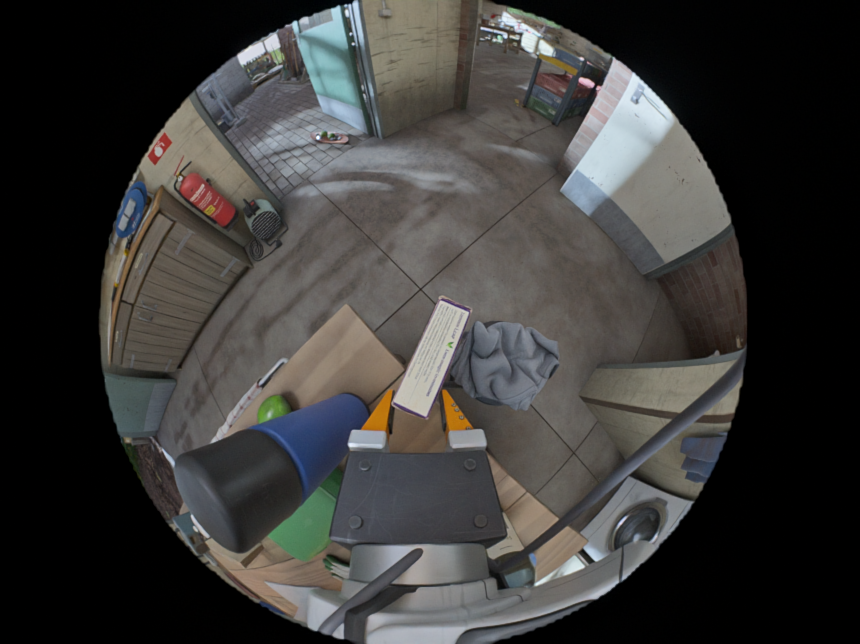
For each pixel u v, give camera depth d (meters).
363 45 0.553
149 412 0.747
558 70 2.107
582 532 0.770
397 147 1.331
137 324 0.504
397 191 1.240
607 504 0.808
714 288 0.561
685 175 0.355
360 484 0.078
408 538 0.057
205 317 1.024
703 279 0.655
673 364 0.498
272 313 1.105
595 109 0.649
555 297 1.096
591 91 1.090
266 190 1.035
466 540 0.056
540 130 1.402
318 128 1.445
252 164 1.399
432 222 1.190
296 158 1.361
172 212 0.482
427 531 0.060
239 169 0.776
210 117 0.385
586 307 1.082
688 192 0.409
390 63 0.771
